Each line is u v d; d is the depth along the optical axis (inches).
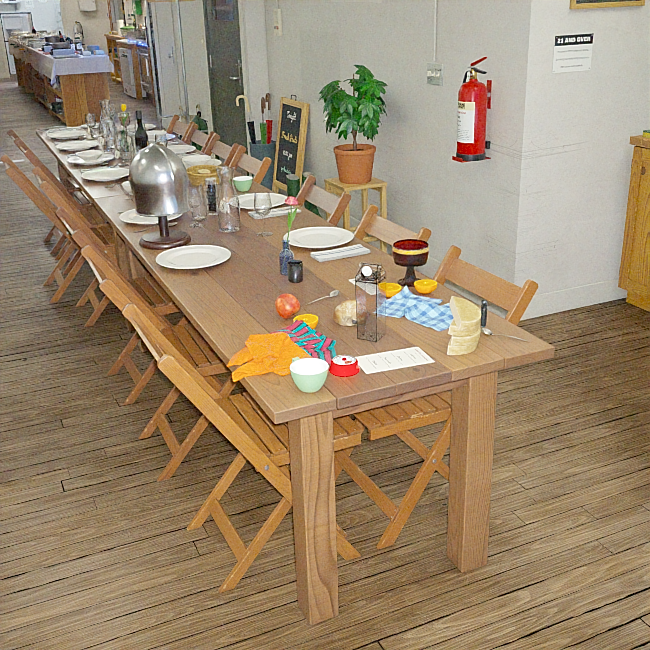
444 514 110.47
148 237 127.00
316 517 87.02
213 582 99.22
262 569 101.16
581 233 171.66
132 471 122.76
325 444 84.23
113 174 174.81
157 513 112.69
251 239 127.93
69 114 427.27
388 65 199.36
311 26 235.50
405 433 101.44
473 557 99.19
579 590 95.97
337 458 116.62
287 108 258.67
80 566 102.76
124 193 159.86
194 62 359.00
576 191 167.28
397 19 191.59
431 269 197.44
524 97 154.84
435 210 191.80
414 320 94.93
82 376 153.76
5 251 230.64
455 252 114.16
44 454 128.08
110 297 106.05
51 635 91.84
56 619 94.17
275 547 105.06
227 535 102.60
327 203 151.29
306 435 82.86
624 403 137.61
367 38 206.49
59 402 144.25
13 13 721.35
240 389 146.77
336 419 99.67
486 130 167.75
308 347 87.55
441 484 117.09
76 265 190.34
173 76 395.05
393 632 90.67
